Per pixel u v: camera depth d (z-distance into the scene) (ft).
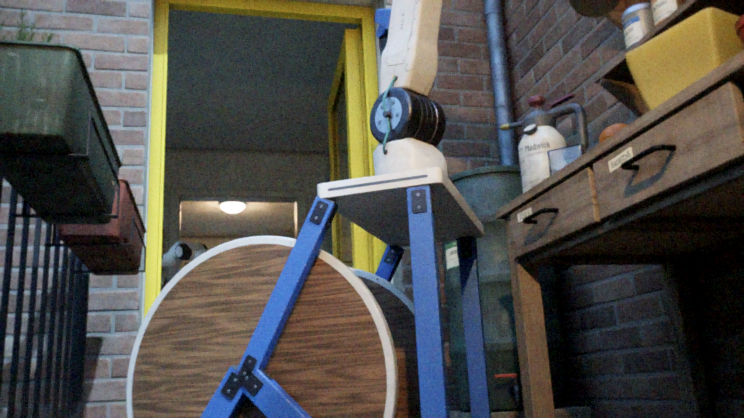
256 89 15.345
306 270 4.198
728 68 3.202
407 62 4.875
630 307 6.751
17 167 3.723
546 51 8.496
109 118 8.200
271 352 4.183
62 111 3.369
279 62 14.151
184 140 18.150
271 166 19.145
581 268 7.642
